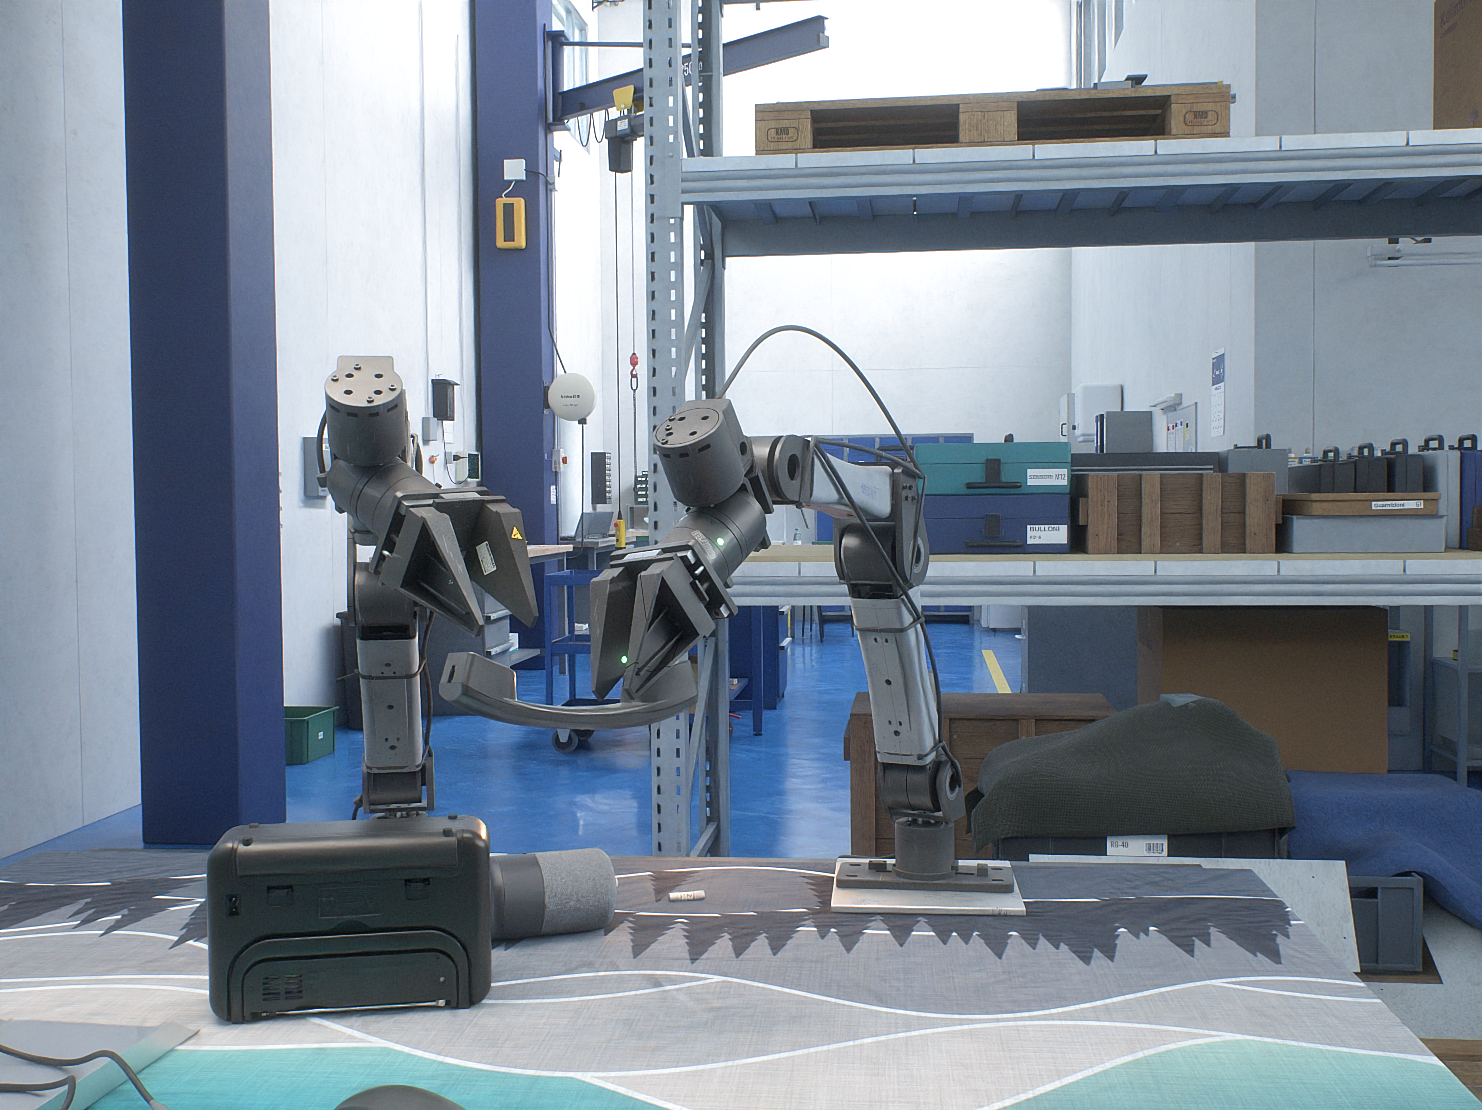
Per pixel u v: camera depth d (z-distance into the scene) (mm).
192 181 5160
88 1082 1049
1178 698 3410
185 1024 1216
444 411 9585
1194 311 7848
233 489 5188
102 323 5717
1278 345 6448
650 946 1415
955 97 3775
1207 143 3660
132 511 5928
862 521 1386
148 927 1494
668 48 3819
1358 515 3675
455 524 1185
